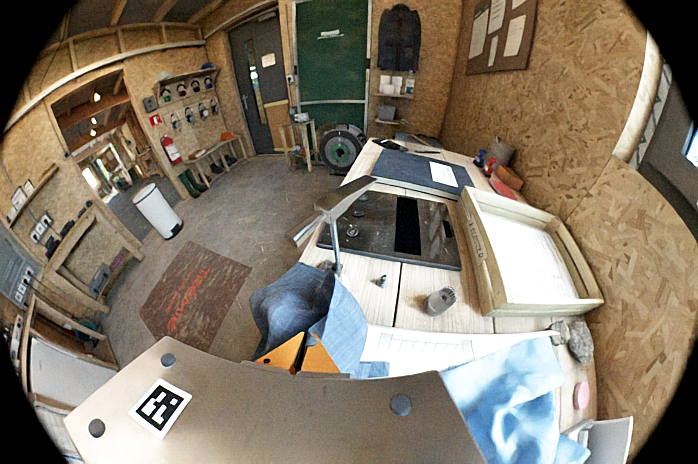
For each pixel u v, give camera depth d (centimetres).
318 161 211.1
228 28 90.5
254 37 107.9
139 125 216.0
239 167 229.8
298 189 173.1
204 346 68.6
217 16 68.5
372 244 26.5
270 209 151.9
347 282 14.5
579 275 16.9
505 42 28.8
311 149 199.4
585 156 15.0
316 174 194.3
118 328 53.9
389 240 27.0
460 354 15.4
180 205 170.4
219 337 74.4
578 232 19.2
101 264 62.8
